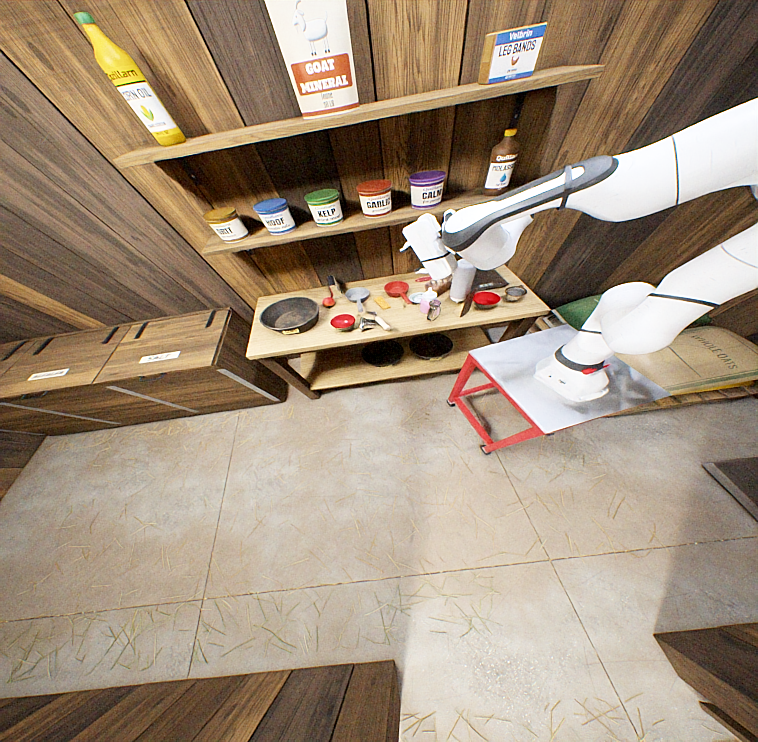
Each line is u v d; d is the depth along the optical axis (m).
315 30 0.540
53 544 1.395
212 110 0.704
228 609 1.127
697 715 0.814
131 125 0.713
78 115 0.683
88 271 1.119
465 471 1.365
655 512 1.153
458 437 1.487
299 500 1.378
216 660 1.031
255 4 0.560
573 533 1.142
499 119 0.798
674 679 0.863
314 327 1.162
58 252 1.024
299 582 1.156
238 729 0.761
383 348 1.763
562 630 0.964
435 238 0.627
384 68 0.671
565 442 1.394
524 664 0.924
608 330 0.546
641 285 0.562
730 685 0.703
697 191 0.327
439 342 1.730
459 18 0.611
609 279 1.614
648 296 0.488
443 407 1.623
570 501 1.220
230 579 1.195
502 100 0.757
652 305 0.479
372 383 1.814
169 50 0.603
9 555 1.388
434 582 1.097
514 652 0.945
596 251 1.373
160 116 0.631
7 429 1.609
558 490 1.255
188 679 1.005
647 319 0.486
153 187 0.857
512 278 1.207
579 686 0.879
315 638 1.035
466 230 0.450
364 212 0.926
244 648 1.043
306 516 1.324
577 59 0.698
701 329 1.289
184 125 0.725
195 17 0.566
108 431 1.839
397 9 0.589
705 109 0.838
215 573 1.217
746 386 1.341
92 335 1.418
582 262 1.447
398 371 1.625
